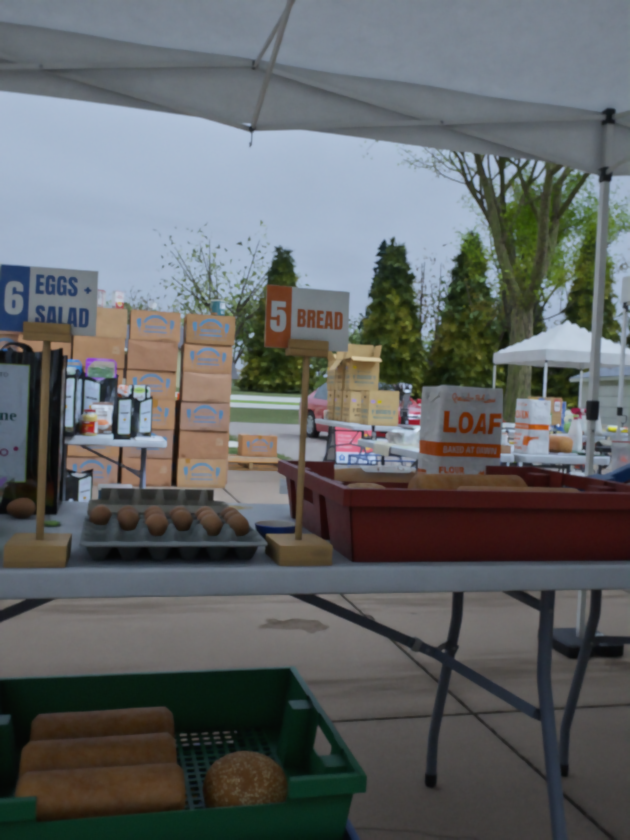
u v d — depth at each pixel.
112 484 6.995
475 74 3.159
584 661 2.159
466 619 3.813
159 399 8.406
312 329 1.378
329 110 3.115
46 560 1.230
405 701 2.737
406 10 2.834
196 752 1.691
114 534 1.326
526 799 2.093
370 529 1.376
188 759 1.662
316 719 1.614
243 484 9.032
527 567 1.418
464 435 2.023
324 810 1.356
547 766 1.572
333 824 1.365
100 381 4.811
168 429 8.435
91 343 8.195
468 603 4.121
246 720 1.828
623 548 1.505
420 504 1.373
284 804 1.336
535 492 1.426
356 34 2.931
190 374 8.452
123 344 8.279
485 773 2.230
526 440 4.724
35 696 1.722
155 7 2.785
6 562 1.218
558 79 3.202
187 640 3.294
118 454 8.316
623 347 7.552
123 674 1.773
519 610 4.027
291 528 1.540
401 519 1.386
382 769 2.225
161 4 2.773
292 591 1.312
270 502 7.629
